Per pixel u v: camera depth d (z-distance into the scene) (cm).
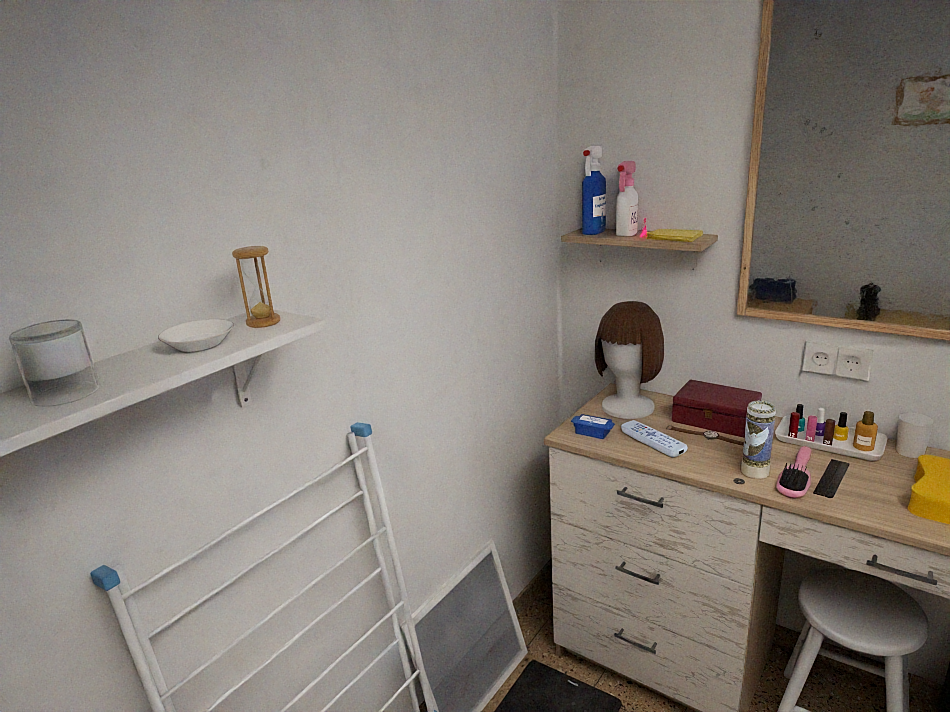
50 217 89.6
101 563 103.3
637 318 175.8
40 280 89.9
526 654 208.1
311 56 119.8
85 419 80.9
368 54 130.7
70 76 88.8
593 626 191.1
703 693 175.3
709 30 161.2
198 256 108.2
